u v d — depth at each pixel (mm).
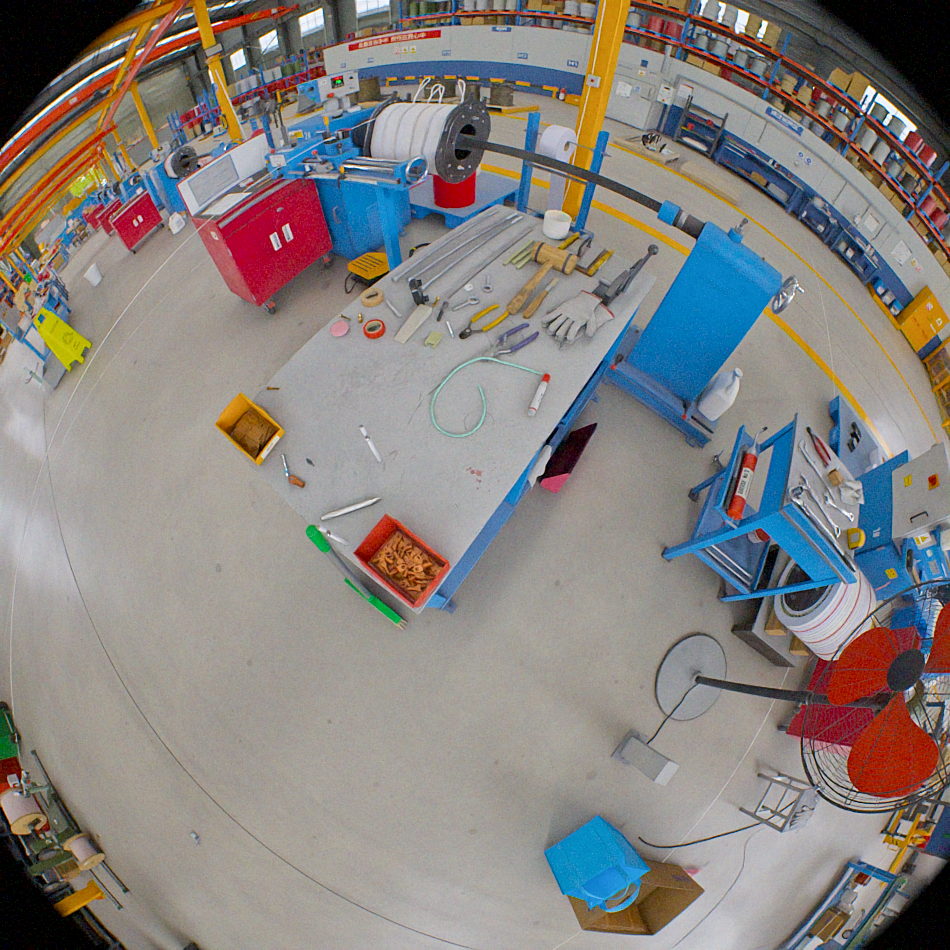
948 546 490
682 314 1270
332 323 892
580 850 956
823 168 2271
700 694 1312
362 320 895
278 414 800
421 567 684
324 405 809
